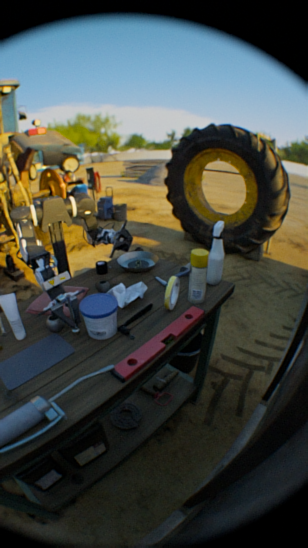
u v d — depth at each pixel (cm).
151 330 79.5
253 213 265.7
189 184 324.9
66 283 111.2
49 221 106.4
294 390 23.7
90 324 74.3
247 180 259.0
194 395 136.8
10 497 48.4
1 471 38.3
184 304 90.5
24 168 418.0
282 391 95.9
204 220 327.8
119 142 4637.7
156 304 92.0
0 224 292.3
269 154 219.7
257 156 225.8
